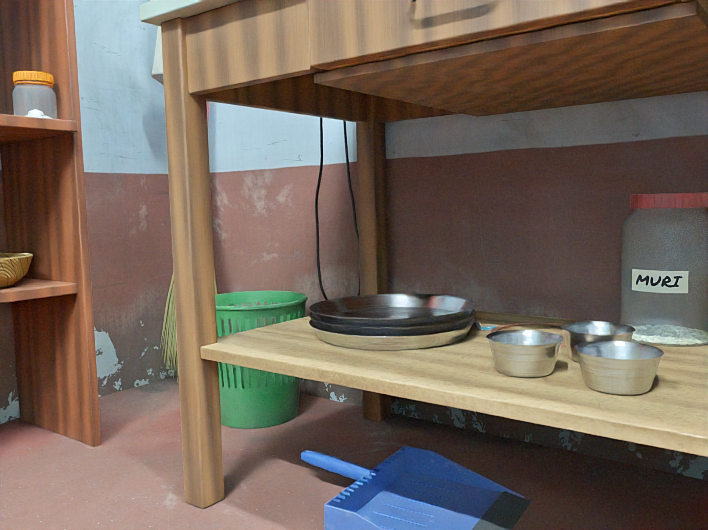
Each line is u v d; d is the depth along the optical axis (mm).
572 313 1136
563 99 980
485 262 1230
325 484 1048
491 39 662
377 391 757
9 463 1169
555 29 613
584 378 696
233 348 936
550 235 1148
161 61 1511
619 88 894
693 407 624
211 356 939
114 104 1577
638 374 655
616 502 961
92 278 1547
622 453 1104
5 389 1395
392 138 1334
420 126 1291
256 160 1583
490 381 731
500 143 1190
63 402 1292
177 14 893
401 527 895
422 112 1223
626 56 694
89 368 1223
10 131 1135
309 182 1484
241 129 1605
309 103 1147
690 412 609
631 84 865
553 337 780
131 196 1624
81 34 1503
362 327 883
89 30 1518
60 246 1244
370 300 1120
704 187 992
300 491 1024
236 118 1613
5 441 1282
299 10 778
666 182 1024
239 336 1023
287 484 1051
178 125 922
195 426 960
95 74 1534
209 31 879
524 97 952
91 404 1229
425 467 1061
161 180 1693
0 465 1160
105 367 1584
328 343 954
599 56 690
